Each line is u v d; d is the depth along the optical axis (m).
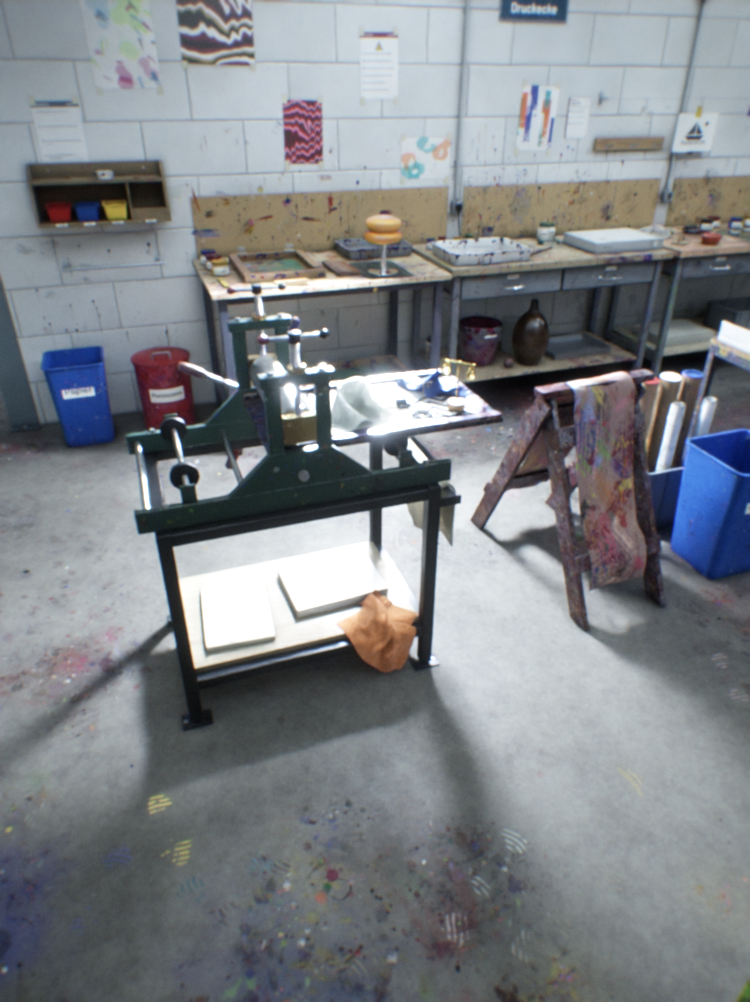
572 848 1.835
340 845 1.837
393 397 2.203
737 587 2.774
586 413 2.460
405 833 1.868
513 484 3.033
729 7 4.143
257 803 1.941
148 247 3.720
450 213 4.187
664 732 2.160
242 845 1.836
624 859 1.810
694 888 1.747
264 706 2.238
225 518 1.876
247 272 3.421
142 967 1.584
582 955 1.612
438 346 3.775
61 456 3.676
